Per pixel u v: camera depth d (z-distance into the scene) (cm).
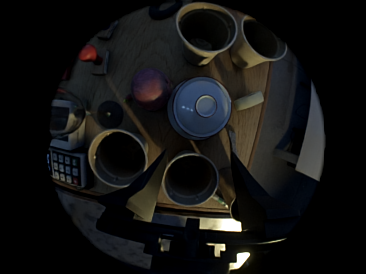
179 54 23.7
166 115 25.6
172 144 26.7
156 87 17.9
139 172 20.2
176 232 8.9
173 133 26.3
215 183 20.2
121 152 25.8
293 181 138.5
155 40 22.8
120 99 24.3
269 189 136.7
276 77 114.5
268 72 25.6
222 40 19.5
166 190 19.8
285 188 139.0
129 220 8.9
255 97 20.9
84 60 17.0
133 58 23.1
